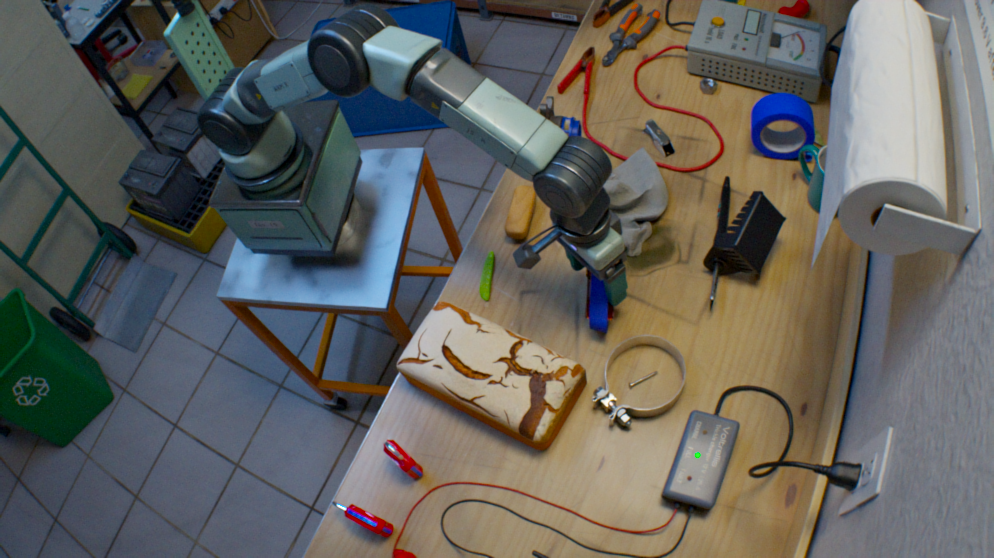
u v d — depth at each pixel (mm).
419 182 1446
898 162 441
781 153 1031
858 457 575
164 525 1755
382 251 1328
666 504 767
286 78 889
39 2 1908
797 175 1020
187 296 2285
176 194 2293
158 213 2375
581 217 779
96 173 2377
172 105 3021
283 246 1262
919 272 564
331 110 1252
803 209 979
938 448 374
